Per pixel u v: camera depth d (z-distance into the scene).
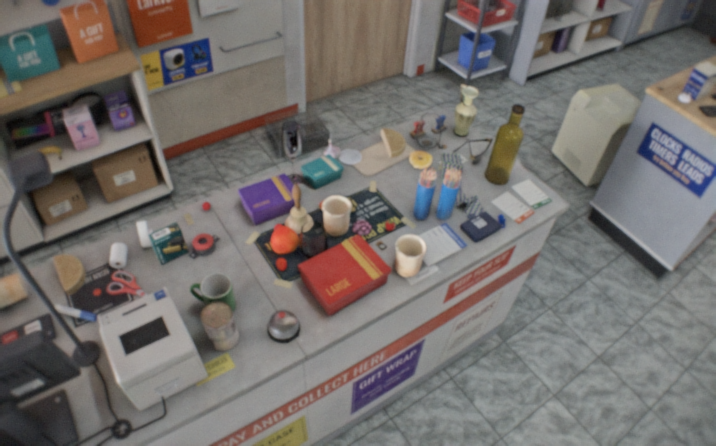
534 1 3.395
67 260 1.286
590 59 4.262
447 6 3.486
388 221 1.437
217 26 2.626
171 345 0.997
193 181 2.901
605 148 2.779
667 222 2.335
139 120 2.503
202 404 1.065
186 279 1.302
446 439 1.913
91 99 2.415
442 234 1.440
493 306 1.875
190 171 2.961
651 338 2.260
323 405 1.519
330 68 3.416
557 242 2.683
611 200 2.599
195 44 2.620
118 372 0.945
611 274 2.536
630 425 1.951
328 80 3.478
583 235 2.728
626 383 2.092
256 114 3.212
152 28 2.361
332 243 1.413
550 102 3.692
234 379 1.112
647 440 1.901
